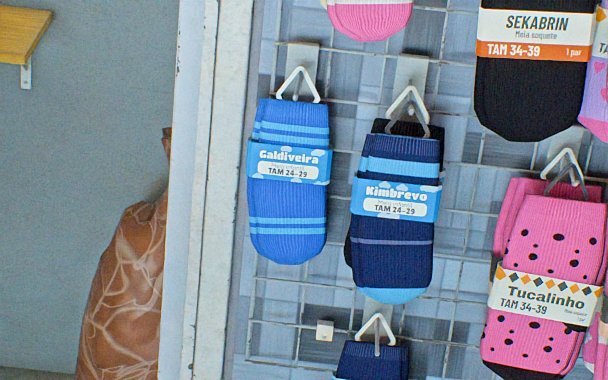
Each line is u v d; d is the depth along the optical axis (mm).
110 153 2850
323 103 1401
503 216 1397
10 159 2870
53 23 2735
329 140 1369
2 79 2793
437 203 1326
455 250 1465
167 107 2798
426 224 1335
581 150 1406
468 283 1481
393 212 1330
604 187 1423
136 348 2708
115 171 2868
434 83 1385
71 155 2858
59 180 2885
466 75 1379
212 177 1442
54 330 3046
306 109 1354
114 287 2688
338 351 1528
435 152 1305
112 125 2823
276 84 1395
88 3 2712
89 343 2749
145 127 2820
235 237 1480
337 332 1518
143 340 2702
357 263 1368
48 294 3007
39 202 2910
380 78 1386
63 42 2751
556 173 1394
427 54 1372
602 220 1345
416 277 1363
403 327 1510
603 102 1331
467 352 1519
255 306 1510
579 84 1306
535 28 1281
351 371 1482
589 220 1345
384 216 1333
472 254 1466
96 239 2940
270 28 1370
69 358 3075
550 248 1360
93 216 2917
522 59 1296
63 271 2979
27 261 2974
